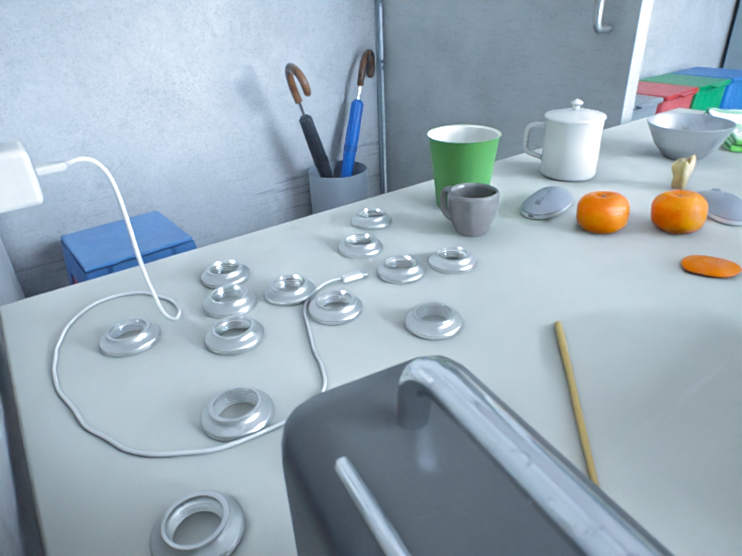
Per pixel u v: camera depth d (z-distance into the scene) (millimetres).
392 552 136
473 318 517
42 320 545
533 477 122
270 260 644
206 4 1507
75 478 365
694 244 636
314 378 447
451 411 146
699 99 2646
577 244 649
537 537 145
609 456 363
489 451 134
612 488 340
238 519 323
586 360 454
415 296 557
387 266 591
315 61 1763
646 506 328
